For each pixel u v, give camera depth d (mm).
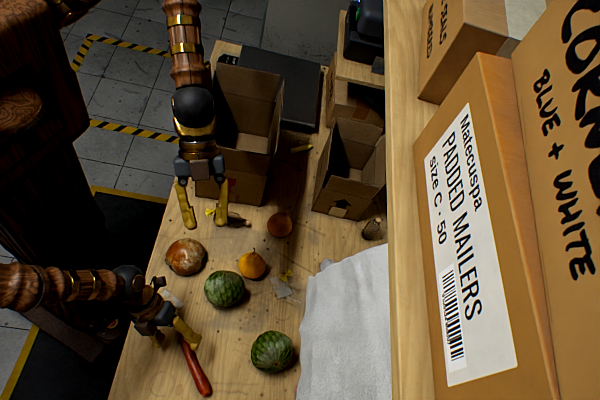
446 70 441
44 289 657
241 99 1280
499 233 270
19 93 796
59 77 871
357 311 587
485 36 402
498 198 278
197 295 1110
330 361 613
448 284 321
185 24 689
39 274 660
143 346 1021
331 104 1459
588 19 260
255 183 1177
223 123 1375
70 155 1084
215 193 1233
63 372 1721
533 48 312
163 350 1026
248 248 1207
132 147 2332
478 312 278
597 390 187
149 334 882
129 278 819
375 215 1359
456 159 342
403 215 392
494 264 270
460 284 305
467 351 282
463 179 326
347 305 623
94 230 1355
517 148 291
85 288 734
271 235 1244
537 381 217
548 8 307
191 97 697
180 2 678
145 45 2738
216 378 1019
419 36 540
